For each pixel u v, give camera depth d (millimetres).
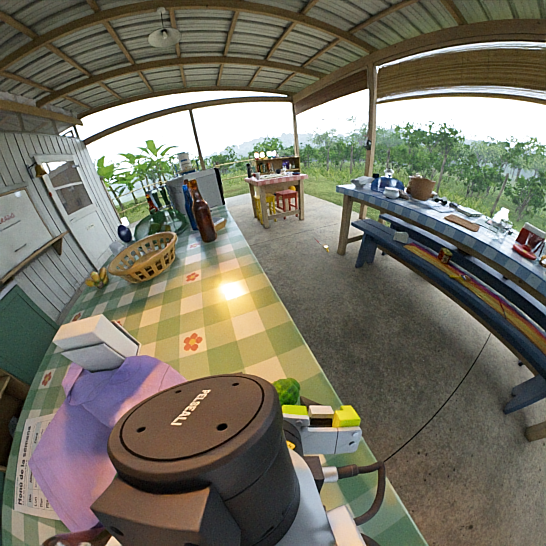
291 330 315
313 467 72
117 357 232
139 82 1479
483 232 548
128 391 224
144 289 470
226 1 458
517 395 336
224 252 586
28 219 908
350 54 1230
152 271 530
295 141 3403
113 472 94
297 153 3600
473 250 572
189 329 338
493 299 544
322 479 63
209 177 1167
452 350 770
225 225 787
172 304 405
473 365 642
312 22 718
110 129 1919
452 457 345
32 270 953
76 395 189
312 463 76
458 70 466
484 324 701
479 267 762
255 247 2125
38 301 975
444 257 814
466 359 690
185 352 294
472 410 463
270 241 2209
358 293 1324
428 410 569
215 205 1312
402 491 324
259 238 2318
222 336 319
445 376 669
